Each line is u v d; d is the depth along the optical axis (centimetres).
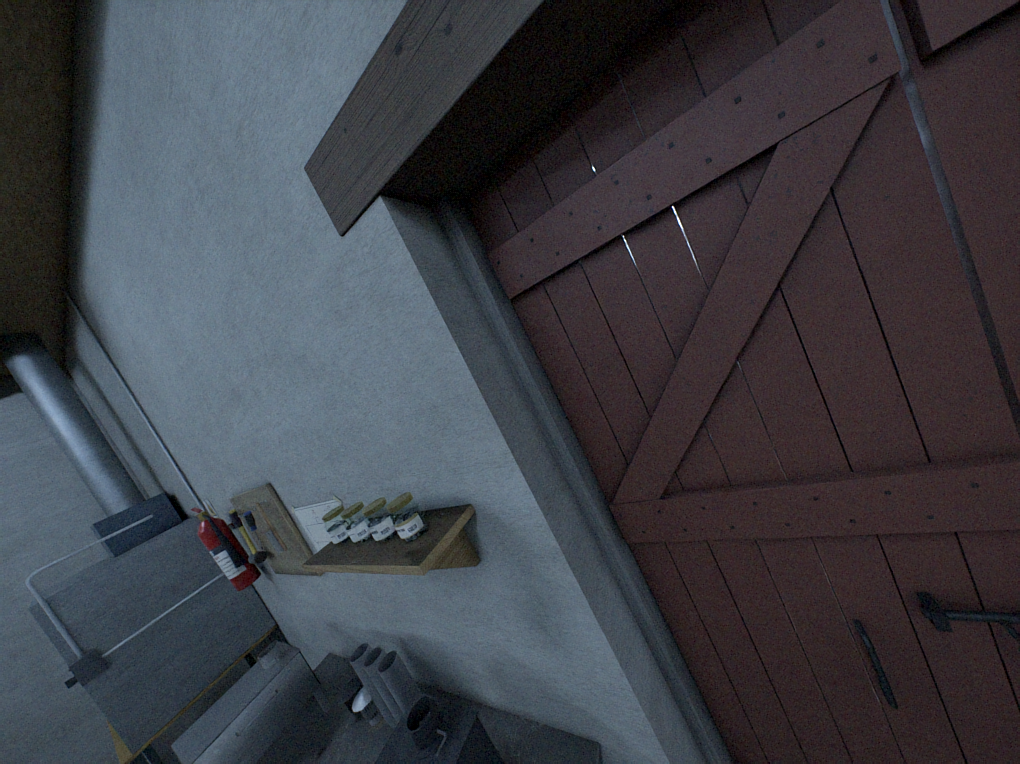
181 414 161.7
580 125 63.5
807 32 45.3
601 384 78.7
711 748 91.2
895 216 48.7
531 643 87.9
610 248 68.1
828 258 53.5
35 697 202.1
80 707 212.7
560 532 73.9
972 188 44.7
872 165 48.1
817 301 55.8
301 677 136.0
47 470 233.3
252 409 121.7
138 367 169.4
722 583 80.9
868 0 42.2
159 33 77.8
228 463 153.1
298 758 124.8
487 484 75.7
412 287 67.0
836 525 63.1
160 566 177.9
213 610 188.0
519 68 49.7
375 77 55.0
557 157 67.2
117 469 211.5
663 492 80.3
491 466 73.2
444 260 74.0
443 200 74.8
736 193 56.2
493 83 50.1
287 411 109.4
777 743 88.7
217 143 81.1
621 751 84.9
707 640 88.4
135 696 157.8
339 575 134.6
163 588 176.1
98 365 206.2
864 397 57.0
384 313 73.2
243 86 70.7
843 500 61.3
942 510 55.1
